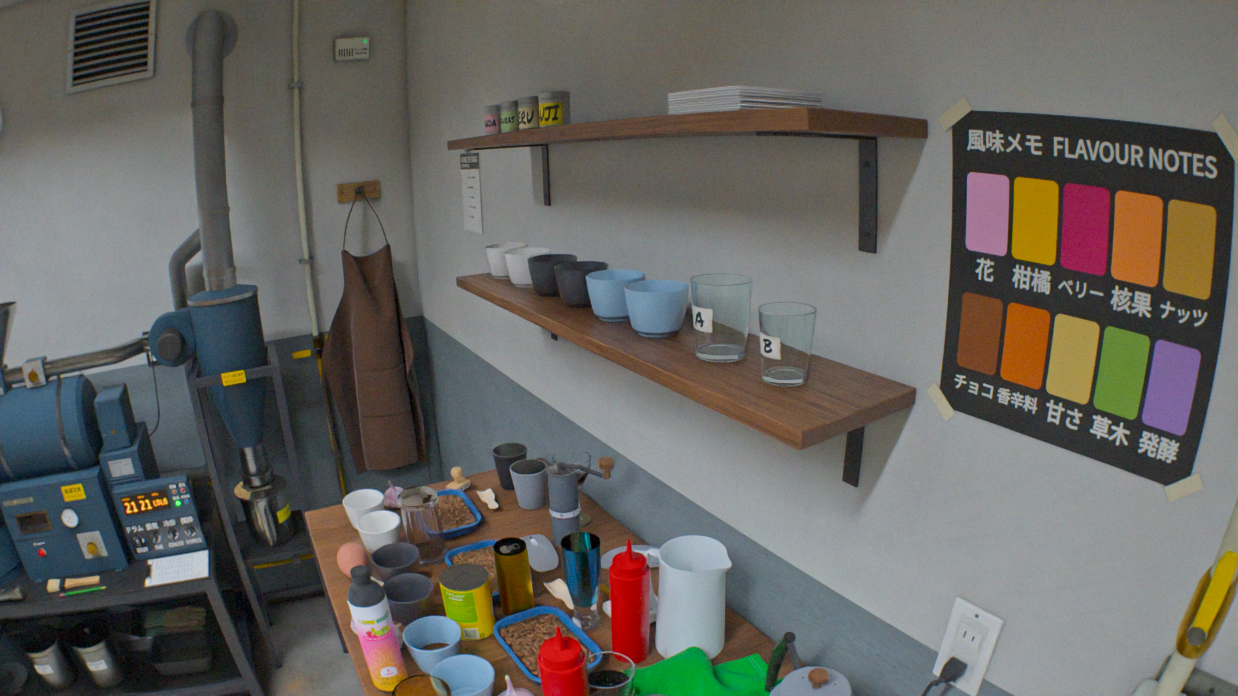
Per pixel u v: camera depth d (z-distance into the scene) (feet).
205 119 5.384
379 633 2.662
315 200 7.076
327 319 7.430
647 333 2.966
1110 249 1.502
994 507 1.975
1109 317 1.536
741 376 2.442
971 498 2.060
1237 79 1.016
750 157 2.789
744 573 3.280
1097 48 1.390
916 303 2.183
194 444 6.837
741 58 2.706
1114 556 1.552
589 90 3.830
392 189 7.503
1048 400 1.756
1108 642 1.545
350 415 7.686
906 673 2.364
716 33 2.805
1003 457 1.932
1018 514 1.887
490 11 4.921
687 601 2.895
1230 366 1.190
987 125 1.792
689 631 2.930
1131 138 1.368
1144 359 1.443
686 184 3.207
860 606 2.584
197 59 5.211
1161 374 1.395
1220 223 1.167
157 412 6.539
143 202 6.037
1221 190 1.145
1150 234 1.376
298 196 6.865
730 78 2.793
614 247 3.883
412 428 7.902
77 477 4.836
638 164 3.530
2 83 4.702
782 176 2.647
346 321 7.396
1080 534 1.670
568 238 4.359
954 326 2.049
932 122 1.979
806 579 2.873
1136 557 1.478
